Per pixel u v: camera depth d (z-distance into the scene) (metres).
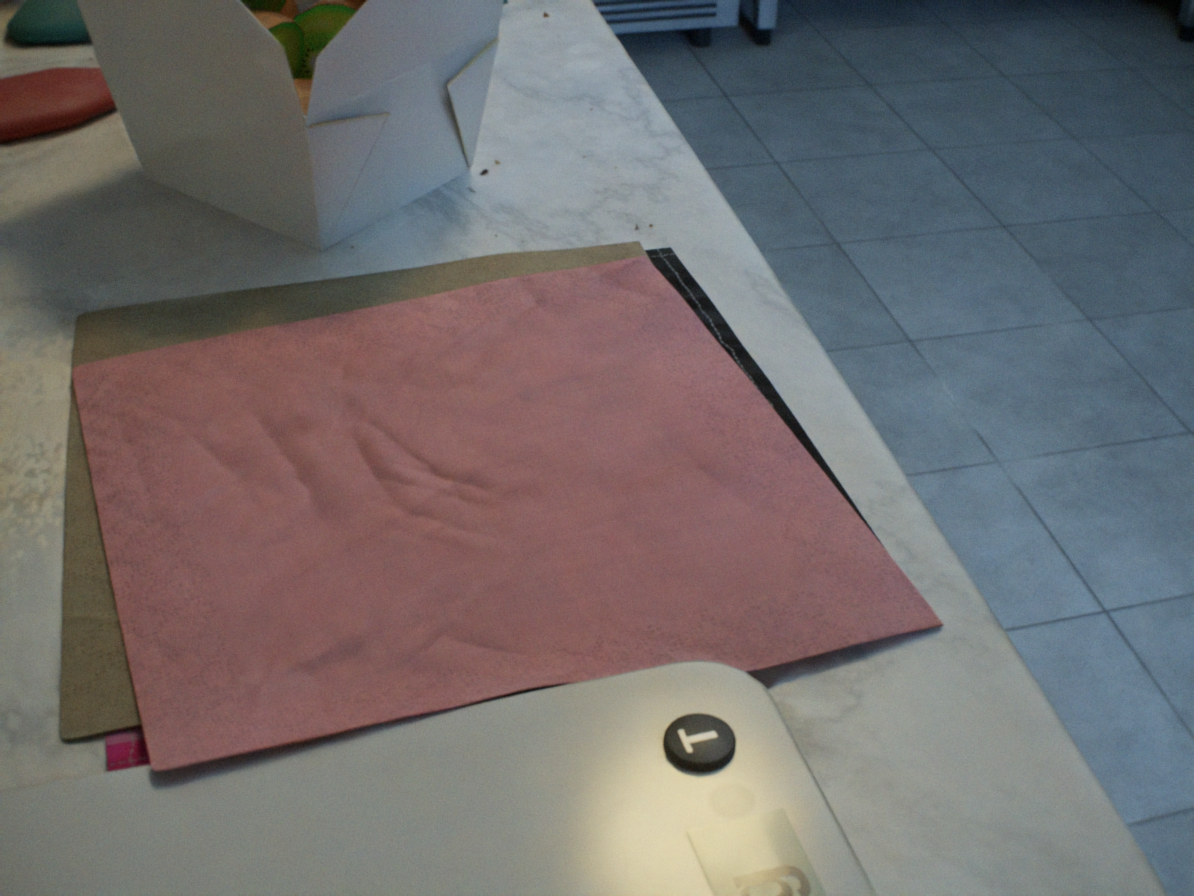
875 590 0.436
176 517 0.458
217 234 0.610
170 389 0.512
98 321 0.551
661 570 0.441
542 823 0.349
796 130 2.788
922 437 2.021
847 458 0.492
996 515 1.889
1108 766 1.553
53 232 0.612
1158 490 1.932
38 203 0.633
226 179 0.610
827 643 0.417
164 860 0.337
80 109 0.690
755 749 0.368
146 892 0.330
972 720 0.400
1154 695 1.636
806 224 2.494
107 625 0.422
